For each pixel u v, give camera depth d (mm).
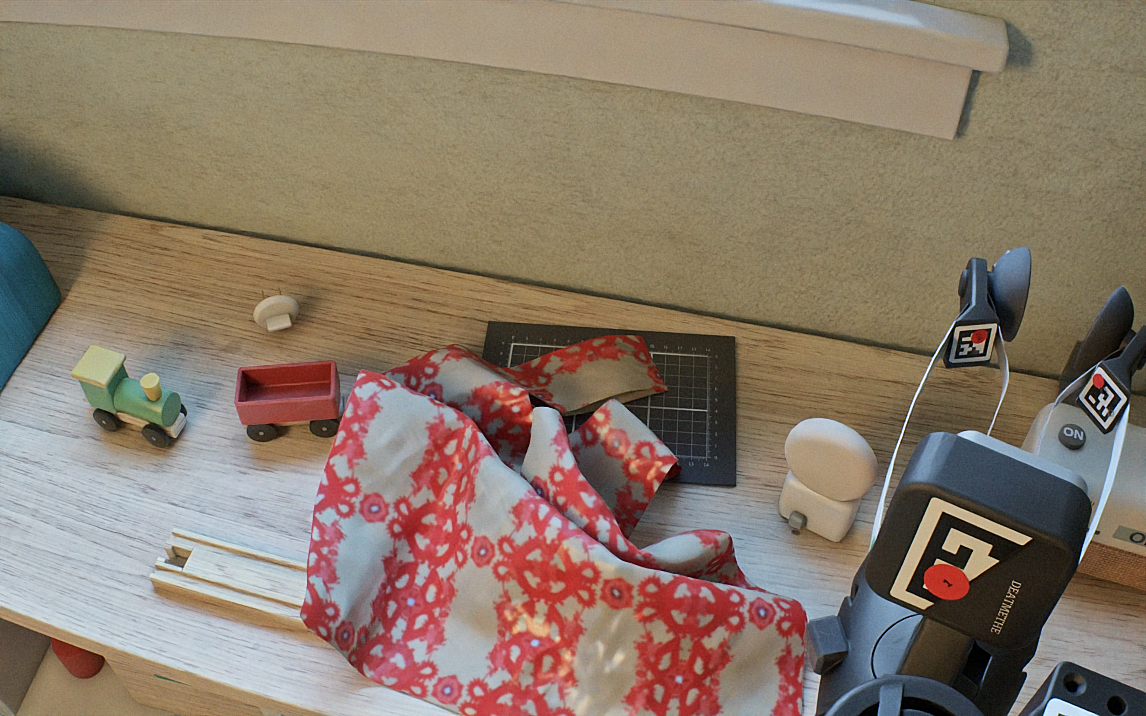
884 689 241
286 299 821
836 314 843
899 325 835
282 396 766
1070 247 741
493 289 871
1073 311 781
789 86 695
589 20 696
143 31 799
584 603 630
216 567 689
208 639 667
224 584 681
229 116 843
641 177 794
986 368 818
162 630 670
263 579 684
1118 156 678
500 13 707
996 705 319
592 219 834
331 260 892
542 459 672
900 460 762
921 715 236
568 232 849
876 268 801
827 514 700
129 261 893
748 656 637
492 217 856
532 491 662
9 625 896
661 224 821
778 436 777
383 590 668
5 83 872
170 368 816
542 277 890
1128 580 675
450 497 698
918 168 730
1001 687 322
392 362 821
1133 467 650
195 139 870
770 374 814
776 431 780
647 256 847
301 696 644
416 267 887
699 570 671
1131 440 665
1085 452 659
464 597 667
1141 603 679
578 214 834
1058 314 787
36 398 794
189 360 821
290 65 794
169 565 689
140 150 893
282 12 744
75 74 847
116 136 888
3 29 827
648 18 685
